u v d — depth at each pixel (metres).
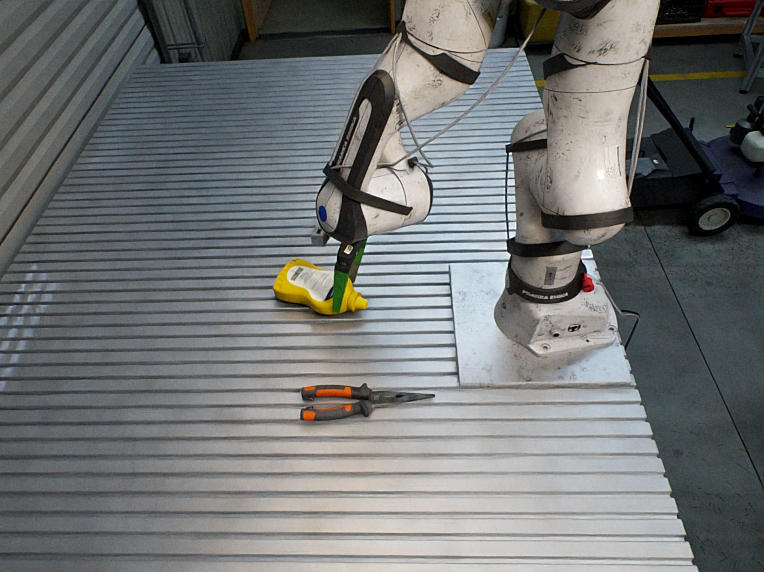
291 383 1.034
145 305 1.184
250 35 3.977
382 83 0.685
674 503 0.850
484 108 1.621
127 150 1.583
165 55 2.415
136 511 0.892
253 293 1.189
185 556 0.849
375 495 0.897
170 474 0.936
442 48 0.649
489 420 0.968
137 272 1.252
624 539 0.832
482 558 0.821
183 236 1.324
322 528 0.856
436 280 1.184
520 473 0.900
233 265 1.250
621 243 2.456
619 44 0.642
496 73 1.751
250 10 3.911
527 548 0.820
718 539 1.631
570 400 0.977
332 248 1.267
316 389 0.993
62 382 1.065
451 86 0.687
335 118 1.631
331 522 0.861
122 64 2.090
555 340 1.031
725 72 3.361
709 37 3.665
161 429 0.986
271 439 0.971
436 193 1.376
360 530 0.851
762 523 1.653
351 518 0.864
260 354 1.082
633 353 2.073
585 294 0.989
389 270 1.211
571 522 0.841
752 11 3.276
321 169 1.477
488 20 0.640
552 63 0.705
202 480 0.919
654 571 0.790
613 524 0.835
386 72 0.690
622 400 0.971
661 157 2.469
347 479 0.905
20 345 1.131
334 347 1.091
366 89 0.704
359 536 0.857
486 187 1.388
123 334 1.135
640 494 0.871
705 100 3.172
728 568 1.579
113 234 1.344
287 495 0.906
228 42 3.646
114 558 0.856
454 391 1.002
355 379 1.031
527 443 0.929
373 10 4.259
